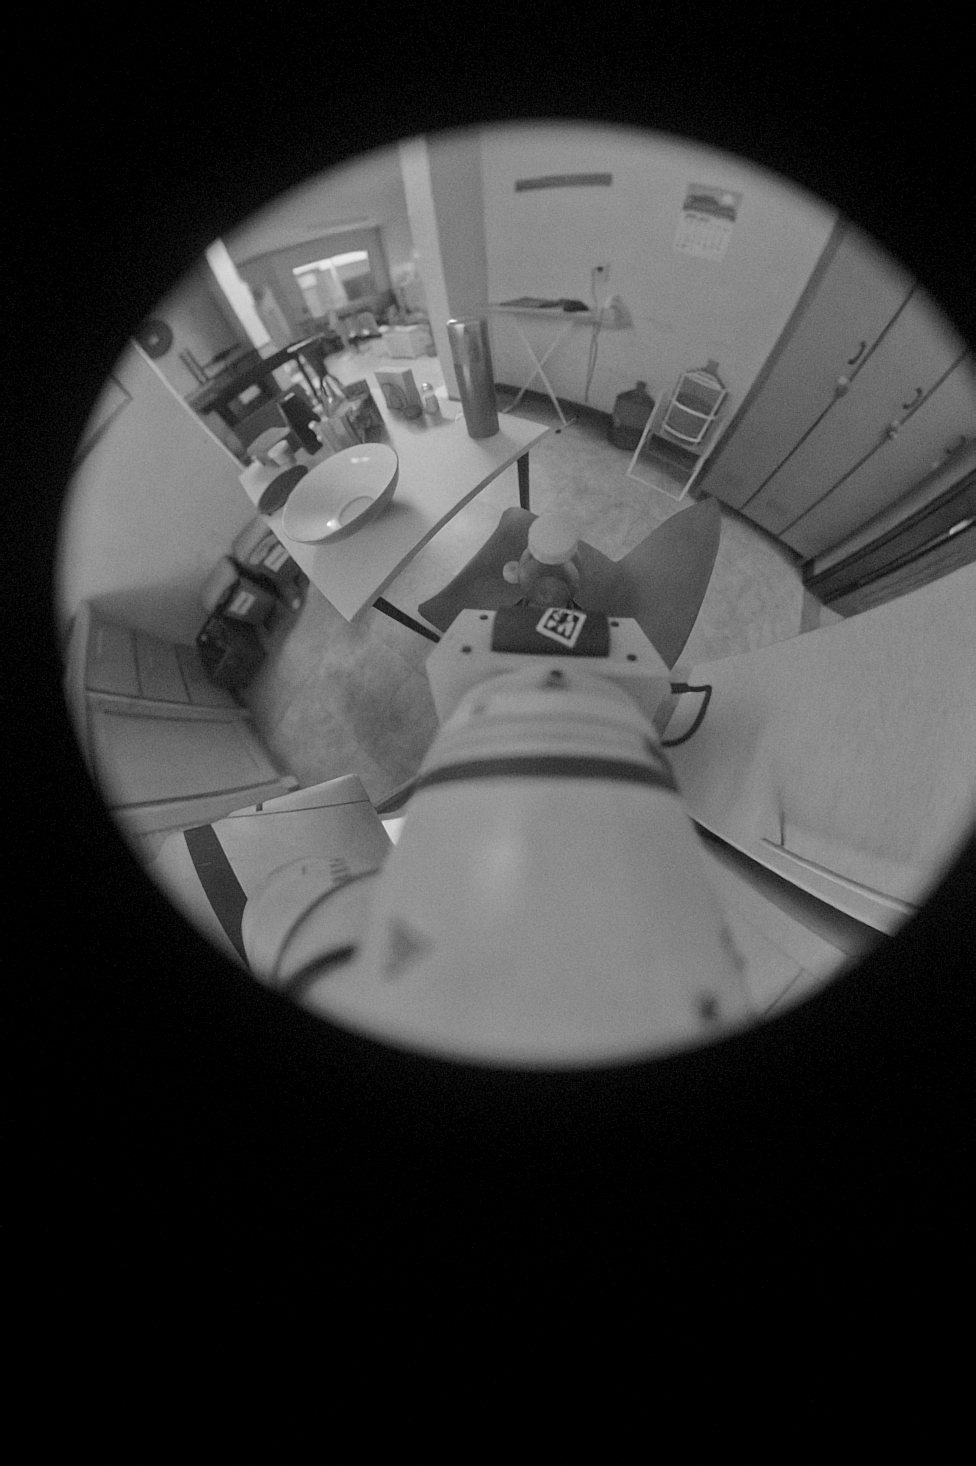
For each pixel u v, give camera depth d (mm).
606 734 67
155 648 460
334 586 366
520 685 90
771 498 1114
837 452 693
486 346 338
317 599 1118
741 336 781
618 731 70
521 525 761
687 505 1451
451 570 1209
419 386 2099
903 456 461
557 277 916
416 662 1028
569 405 1792
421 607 650
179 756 318
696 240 457
